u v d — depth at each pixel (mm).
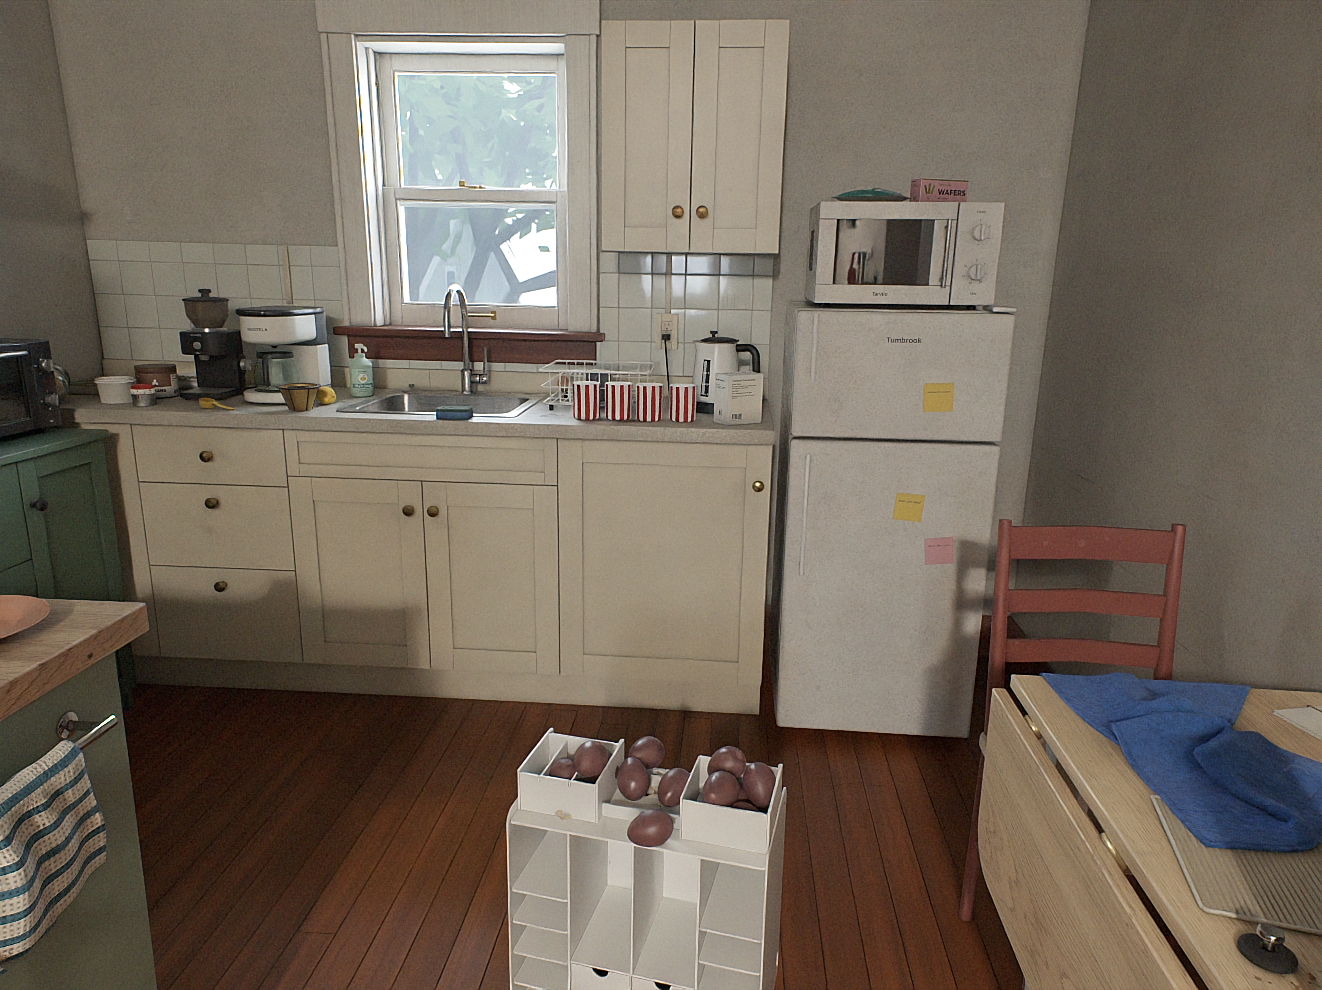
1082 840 1061
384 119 3089
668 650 2708
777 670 2675
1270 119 1764
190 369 3186
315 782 2415
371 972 1786
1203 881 947
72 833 1033
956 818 2303
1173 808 1064
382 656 2783
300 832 2208
